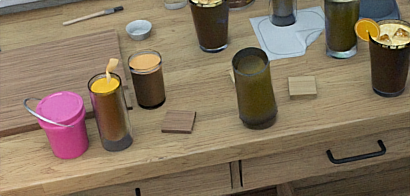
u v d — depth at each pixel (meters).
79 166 1.426
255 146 1.445
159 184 1.524
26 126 1.507
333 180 2.095
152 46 1.705
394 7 1.682
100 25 1.792
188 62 1.646
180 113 1.503
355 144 1.555
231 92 1.553
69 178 1.409
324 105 1.494
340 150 1.558
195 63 1.641
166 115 1.502
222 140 1.444
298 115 1.479
